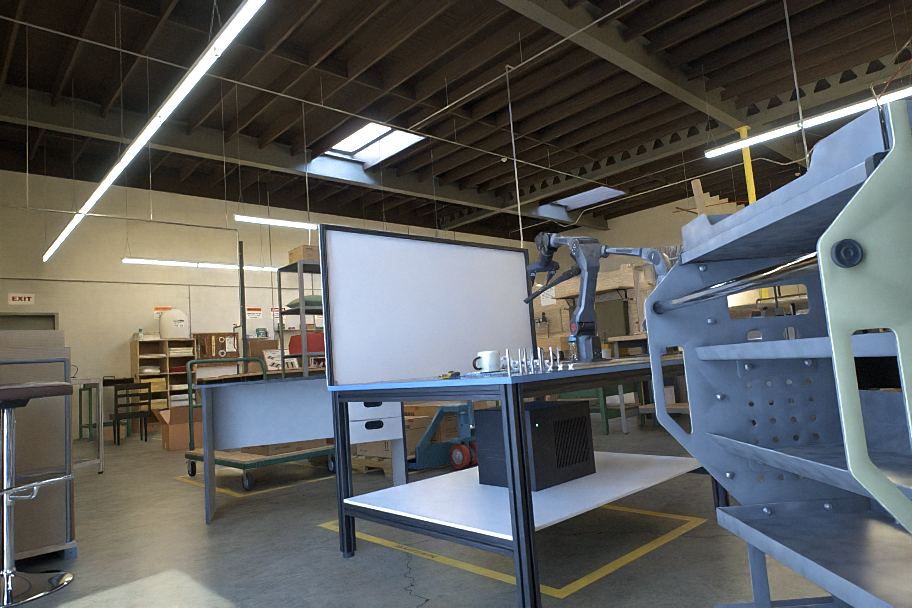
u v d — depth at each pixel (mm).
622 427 5342
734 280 938
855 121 757
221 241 12070
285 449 4183
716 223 1172
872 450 1188
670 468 2495
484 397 1791
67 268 10162
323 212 13765
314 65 7657
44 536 2650
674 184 14652
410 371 2775
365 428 3411
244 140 10135
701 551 2127
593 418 6880
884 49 8590
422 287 2892
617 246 17578
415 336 2823
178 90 4288
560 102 9943
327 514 3139
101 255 10544
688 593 1772
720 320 1333
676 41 7775
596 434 5475
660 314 1328
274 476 4508
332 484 3991
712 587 1802
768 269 835
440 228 16275
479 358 2387
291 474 4540
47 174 10094
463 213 15605
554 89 9277
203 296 11681
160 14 6480
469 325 3080
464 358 3025
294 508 3345
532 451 2265
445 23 7418
